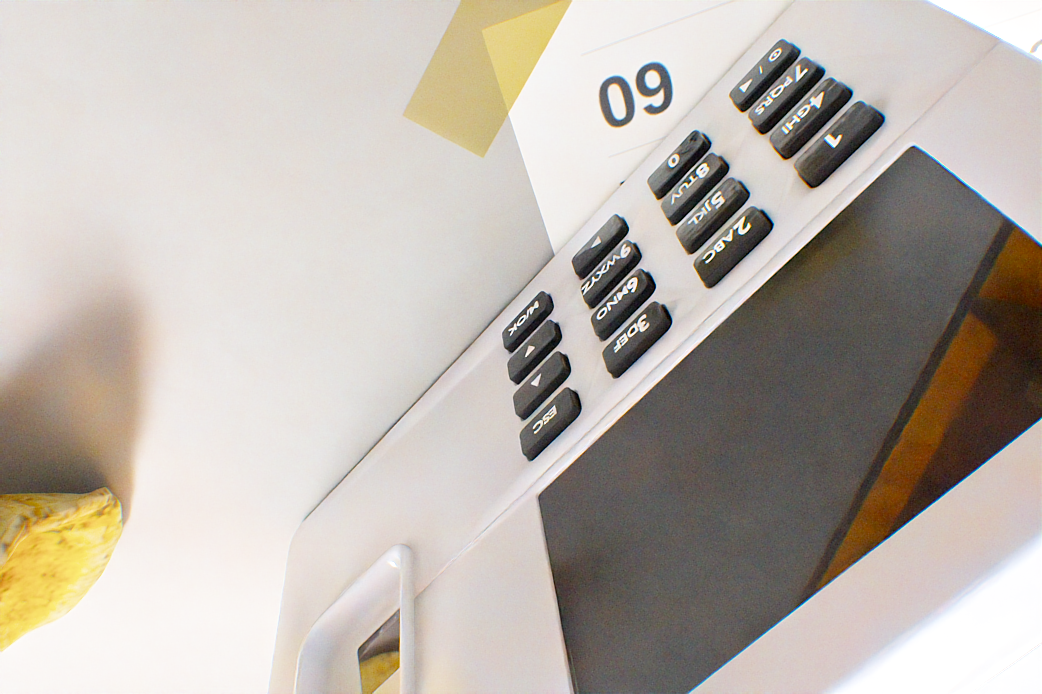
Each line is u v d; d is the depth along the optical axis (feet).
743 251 0.452
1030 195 0.337
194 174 0.577
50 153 0.563
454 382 0.636
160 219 0.589
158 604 0.747
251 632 0.771
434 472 0.586
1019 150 0.353
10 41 0.530
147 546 0.717
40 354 0.628
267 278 0.615
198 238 0.598
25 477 0.676
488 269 0.626
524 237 0.617
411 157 0.583
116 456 0.674
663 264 0.507
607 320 0.510
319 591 0.622
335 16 0.539
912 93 0.421
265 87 0.555
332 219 0.599
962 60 0.406
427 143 0.580
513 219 0.610
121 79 0.546
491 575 0.473
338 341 0.643
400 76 0.559
